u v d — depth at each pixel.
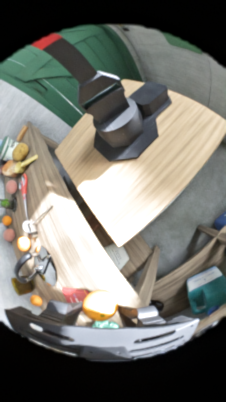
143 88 0.257
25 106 0.547
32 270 0.321
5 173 0.421
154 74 0.712
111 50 0.506
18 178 0.476
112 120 0.247
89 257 0.253
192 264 0.418
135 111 0.224
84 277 0.220
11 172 0.431
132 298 0.229
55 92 0.652
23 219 0.385
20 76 0.358
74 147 0.412
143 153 0.285
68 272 0.242
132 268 0.730
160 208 0.245
